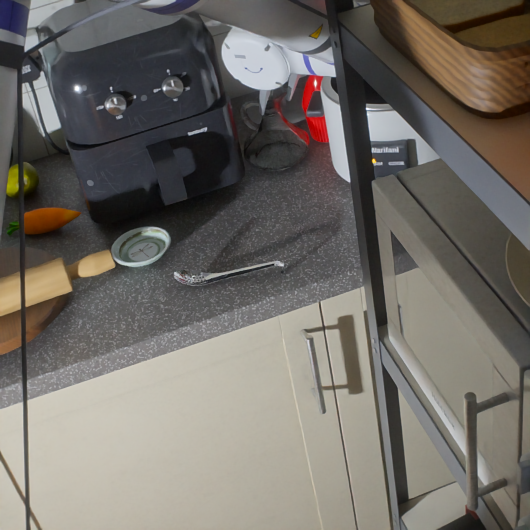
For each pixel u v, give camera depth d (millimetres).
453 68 797
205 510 1628
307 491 1682
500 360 870
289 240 1465
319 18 1030
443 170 1082
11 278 1351
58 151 1809
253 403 1516
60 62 1405
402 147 1413
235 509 1650
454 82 802
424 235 997
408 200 1051
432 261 972
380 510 1771
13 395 1321
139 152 1482
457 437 1083
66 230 1594
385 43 937
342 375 1533
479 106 789
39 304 1378
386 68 896
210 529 1661
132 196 1523
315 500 1704
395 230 1064
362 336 1498
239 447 1564
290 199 1552
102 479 1511
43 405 1380
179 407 1472
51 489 1490
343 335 1484
